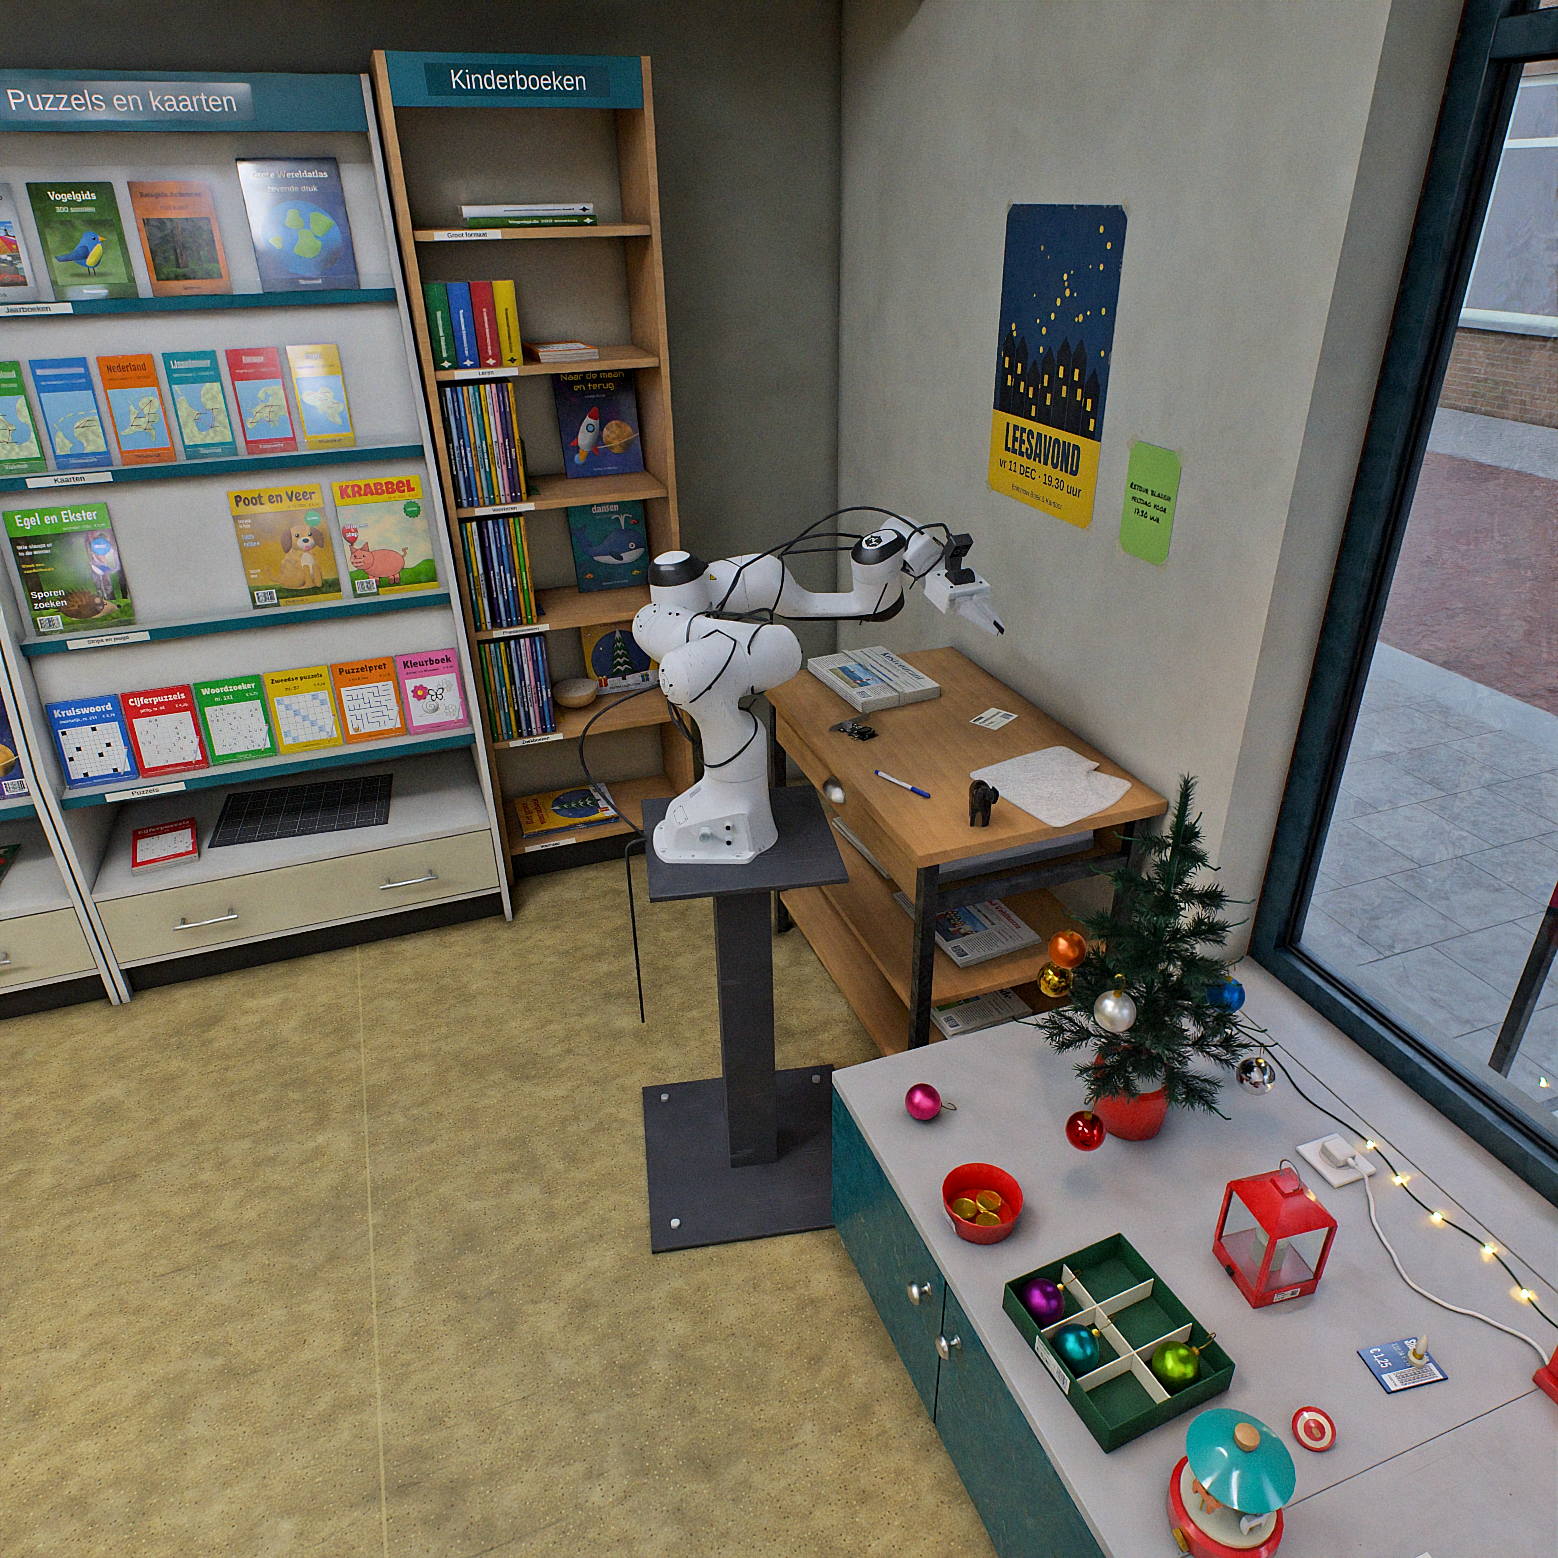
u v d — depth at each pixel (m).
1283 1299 1.531
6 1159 2.380
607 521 3.188
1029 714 2.520
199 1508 1.740
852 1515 1.717
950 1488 1.751
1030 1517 1.460
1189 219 1.838
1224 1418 1.253
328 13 2.498
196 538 2.647
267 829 2.949
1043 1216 1.667
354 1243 2.177
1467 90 1.492
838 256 3.134
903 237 2.766
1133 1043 1.771
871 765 2.308
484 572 3.030
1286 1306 1.527
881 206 2.846
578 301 2.934
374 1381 1.922
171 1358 1.966
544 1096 2.524
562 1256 2.143
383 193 2.550
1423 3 1.451
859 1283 2.081
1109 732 2.312
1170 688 2.100
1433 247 1.578
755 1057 2.181
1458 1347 1.470
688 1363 1.944
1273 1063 1.949
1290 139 1.620
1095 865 2.202
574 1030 2.721
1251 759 1.973
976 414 2.588
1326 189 1.577
